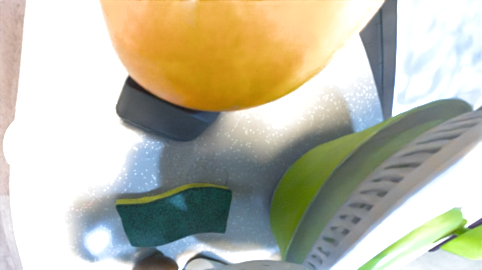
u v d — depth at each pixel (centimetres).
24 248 18.3
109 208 15.3
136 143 9.5
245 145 9.4
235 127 7.9
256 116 6.6
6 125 30.8
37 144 7.9
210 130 8.4
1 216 74.2
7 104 23.1
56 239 18.0
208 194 12.3
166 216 14.3
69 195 13.3
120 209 13.0
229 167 11.7
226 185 13.6
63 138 8.0
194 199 12.8
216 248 22.2
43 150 8.6
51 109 5.5
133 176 12.5
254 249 23.0
